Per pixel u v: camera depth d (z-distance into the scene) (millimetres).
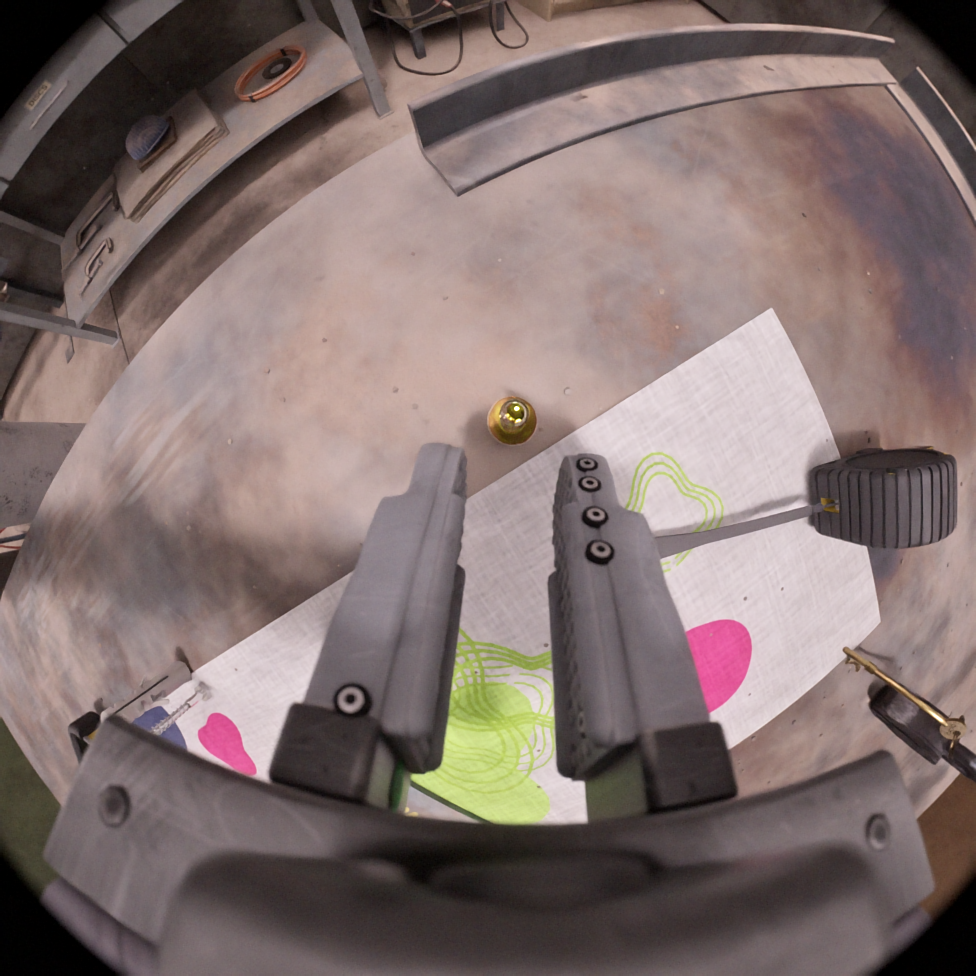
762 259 156
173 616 180
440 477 82
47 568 183
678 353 162
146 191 707
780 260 155
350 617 51
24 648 195
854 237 151
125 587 180
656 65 134
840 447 163
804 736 180
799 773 183
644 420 164
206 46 578
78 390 1053
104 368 1043
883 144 138
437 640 52
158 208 774
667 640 50
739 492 166
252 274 162
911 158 137
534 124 147
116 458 172
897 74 420
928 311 152
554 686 68
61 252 783
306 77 729
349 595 55
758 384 161
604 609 56
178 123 680
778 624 171
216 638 180
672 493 166
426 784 184
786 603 170
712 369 161
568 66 123
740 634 172
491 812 185
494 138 149
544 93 138
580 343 163
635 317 161
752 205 153
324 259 161
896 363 157
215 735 186
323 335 164
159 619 181
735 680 175
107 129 591
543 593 172
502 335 163
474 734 179
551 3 782
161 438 170
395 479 170
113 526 176
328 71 727
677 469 165
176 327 165
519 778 182
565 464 95
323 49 714
